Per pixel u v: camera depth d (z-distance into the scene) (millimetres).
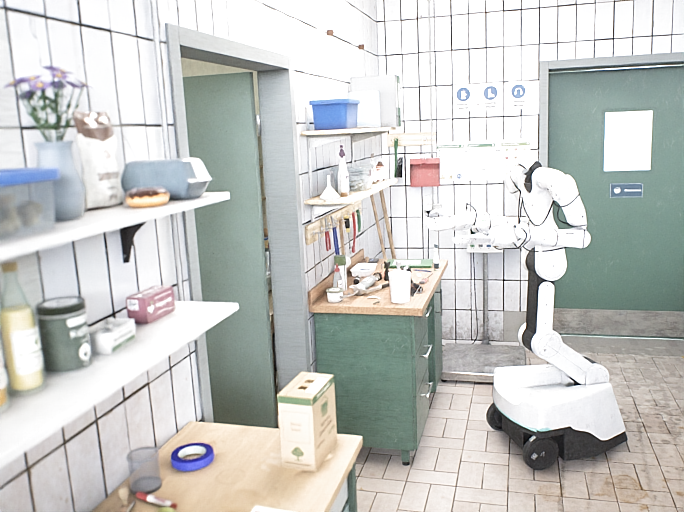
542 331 3316
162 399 1967
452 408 4045
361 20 4394
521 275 4951
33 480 1440
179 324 1714
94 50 1640
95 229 1259
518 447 3519
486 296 4942
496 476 3241
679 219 4873
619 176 4927
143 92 1857
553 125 4982
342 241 3729
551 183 2996
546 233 3007
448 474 3283
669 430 3618
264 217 5424
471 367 4483
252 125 3043
